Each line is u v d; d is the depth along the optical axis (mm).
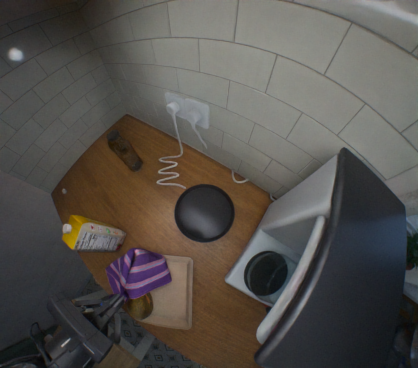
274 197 444
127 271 261
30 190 325
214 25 137
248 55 161
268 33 115
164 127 530
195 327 273
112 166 486
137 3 126
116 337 134
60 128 359
